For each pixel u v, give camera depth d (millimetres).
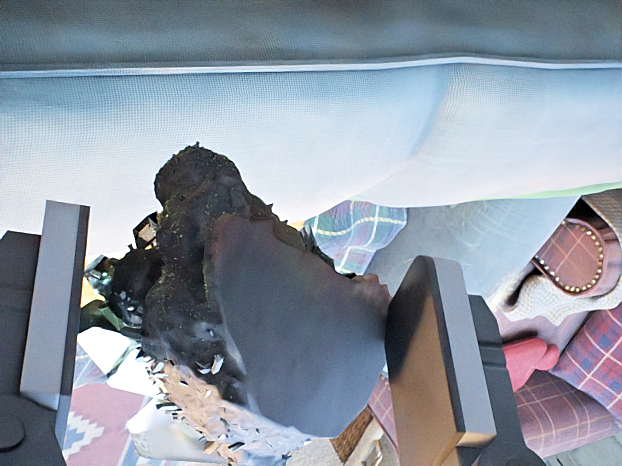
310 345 159
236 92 546
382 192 758
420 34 648
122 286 153
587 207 1904
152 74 514
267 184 603
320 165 617
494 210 1425
